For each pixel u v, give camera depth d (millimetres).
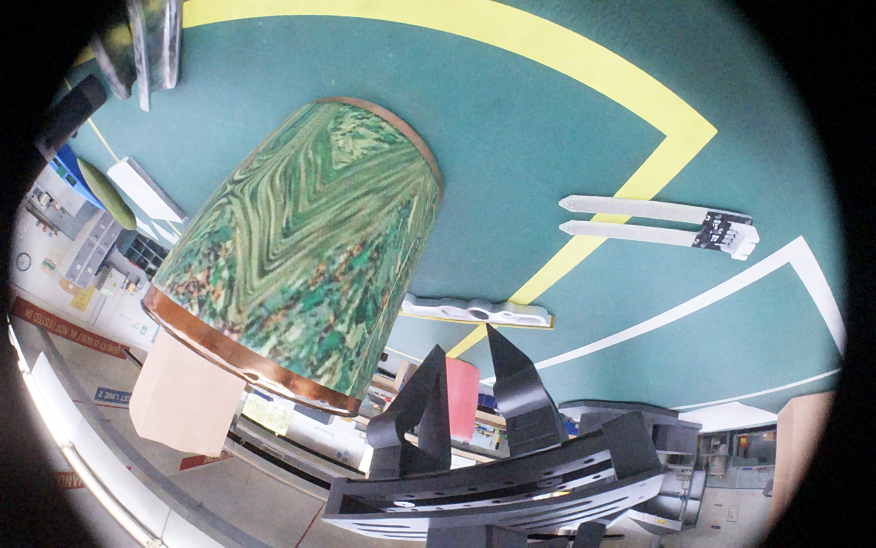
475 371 358
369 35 62
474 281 172
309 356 57
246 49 70
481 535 74
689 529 2660
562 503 60
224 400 320
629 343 171
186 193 197
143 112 107
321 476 4644
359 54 69
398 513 79
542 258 130
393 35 61
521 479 83
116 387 3394
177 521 1005
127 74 64
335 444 6697
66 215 2101
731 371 147
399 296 87
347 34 63
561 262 127
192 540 971
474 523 75
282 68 77
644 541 3449
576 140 73
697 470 3290
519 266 143
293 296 56
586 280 132
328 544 2998
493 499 98
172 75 78
